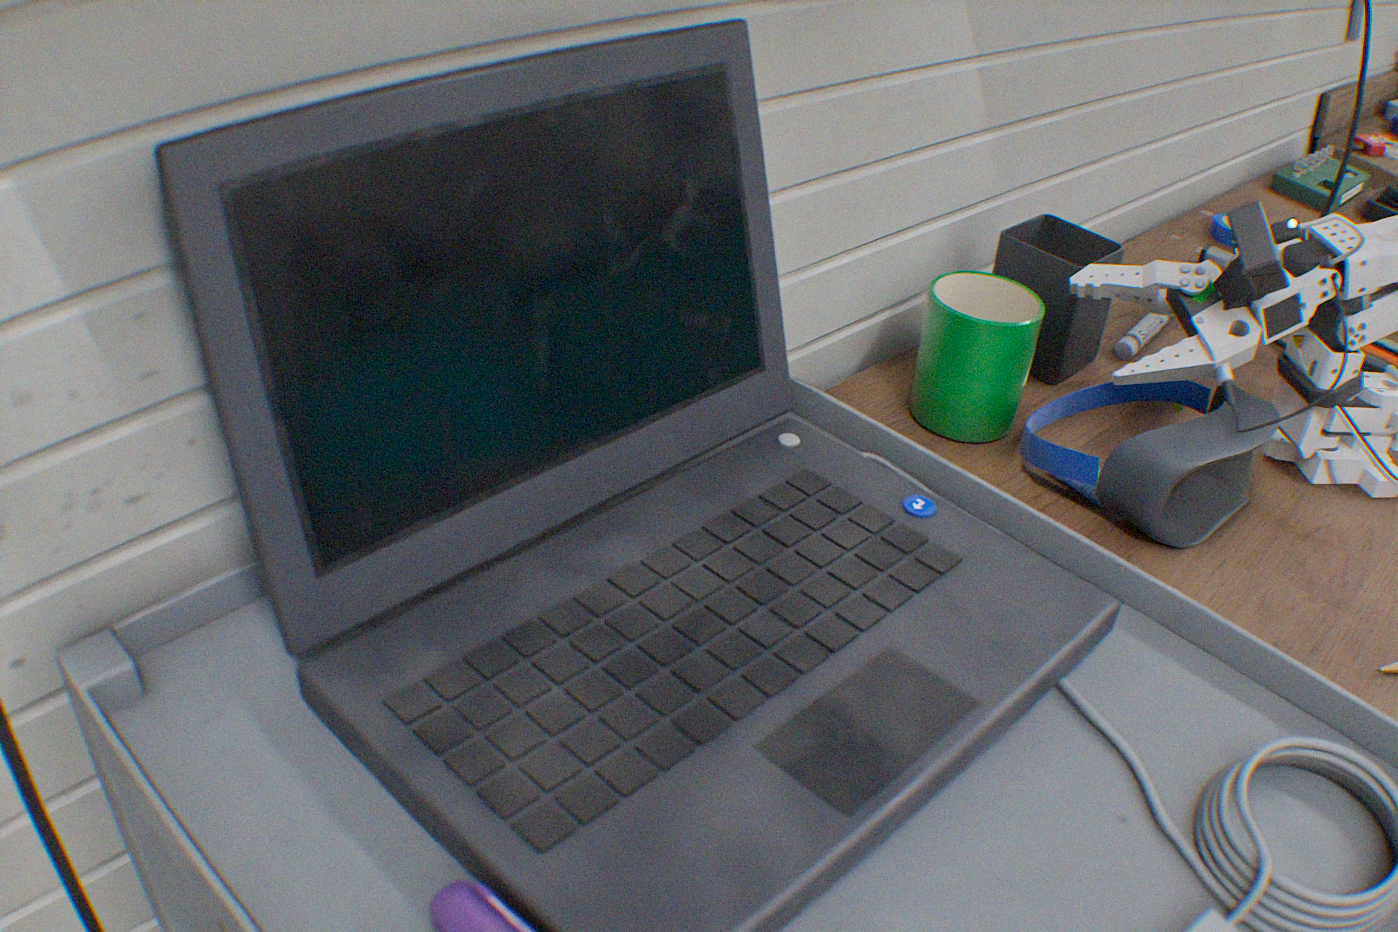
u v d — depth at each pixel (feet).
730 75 1.982
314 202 1.509
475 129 1.658
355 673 1.628
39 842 1.772
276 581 1.581
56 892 1.849
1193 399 2.748
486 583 1.809
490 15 1.727
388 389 1.646
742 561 1.888
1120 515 2.455
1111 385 2.826
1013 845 1.566
